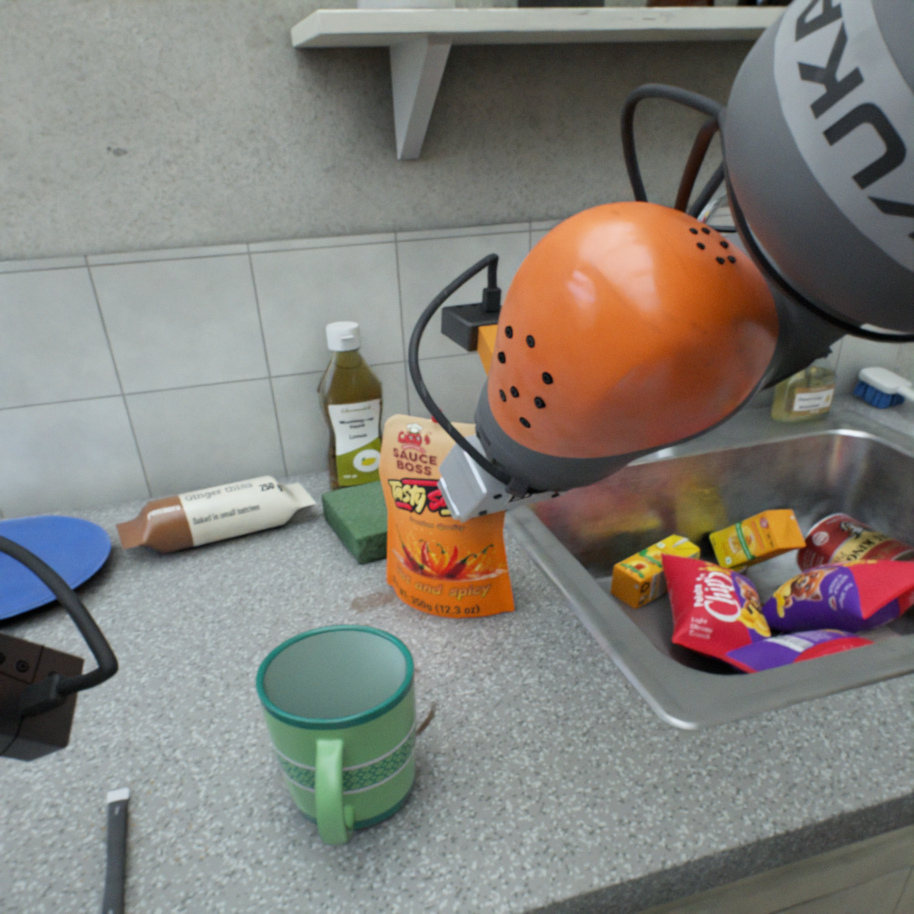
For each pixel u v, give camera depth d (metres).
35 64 0.687
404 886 0.442
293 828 0.480
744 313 0.345
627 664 0.603
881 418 1.042
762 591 0.960
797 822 0.473
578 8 0.689
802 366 0.419
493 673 0.604
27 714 0.291
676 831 0.470
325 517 0.831
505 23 0.644
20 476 0.845
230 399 0.872
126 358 0.819
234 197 0.784
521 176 0.857
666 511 0.982
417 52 0.682
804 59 0.222
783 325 0.394
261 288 0.825
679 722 0.547
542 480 0.471
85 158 0.731
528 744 0.537
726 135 0.263
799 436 0.996
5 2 0.661
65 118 0.712
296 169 0.788
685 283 0.330
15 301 0.763
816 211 0.231
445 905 0.431
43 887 0.449
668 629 0.898
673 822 0.475
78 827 0.486
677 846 0.460
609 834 0.469
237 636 0.657
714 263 0.341
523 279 0.373
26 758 0.304
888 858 0.612
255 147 0.768
